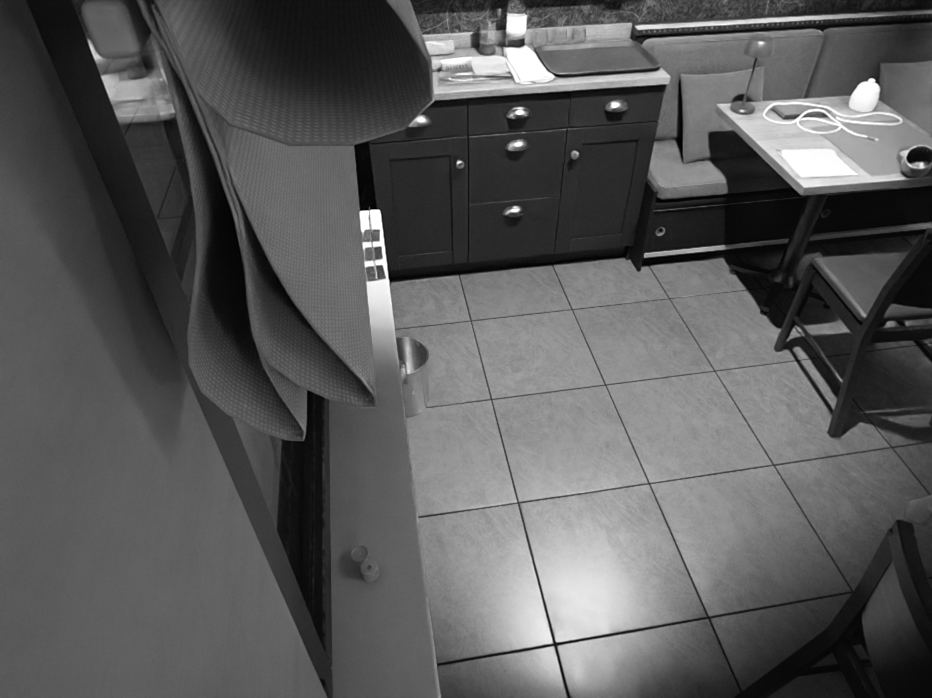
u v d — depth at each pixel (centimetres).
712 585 193.0
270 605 42.6
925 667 104.2
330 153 36.9
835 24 289.8
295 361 26.3
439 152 259.5
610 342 272.0
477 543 203.9
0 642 15.1
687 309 287.5
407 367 250.0
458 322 282.3
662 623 184.8
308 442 109.7
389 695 89.5
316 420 113.3
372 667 92.3
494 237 291.7
